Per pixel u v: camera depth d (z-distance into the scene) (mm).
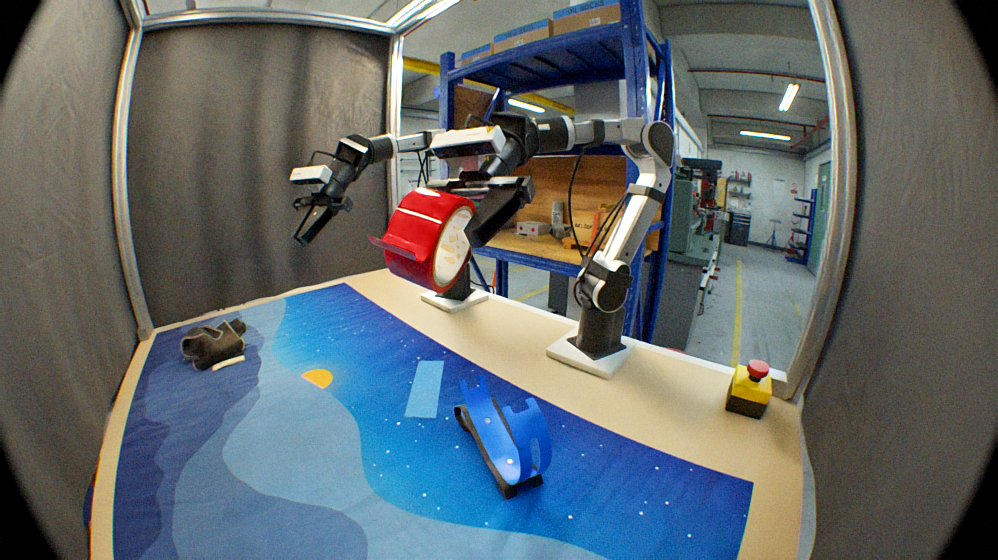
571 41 1022
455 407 406
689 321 1797
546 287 3509
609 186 1555
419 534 229
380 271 1120
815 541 107
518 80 1710
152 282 511
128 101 313
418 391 469
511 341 638
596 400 445
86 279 217
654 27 1883
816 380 302
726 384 435
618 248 509
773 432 297
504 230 1963
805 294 2949
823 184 3406
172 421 268
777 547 133
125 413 221
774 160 5465
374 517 241
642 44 841
